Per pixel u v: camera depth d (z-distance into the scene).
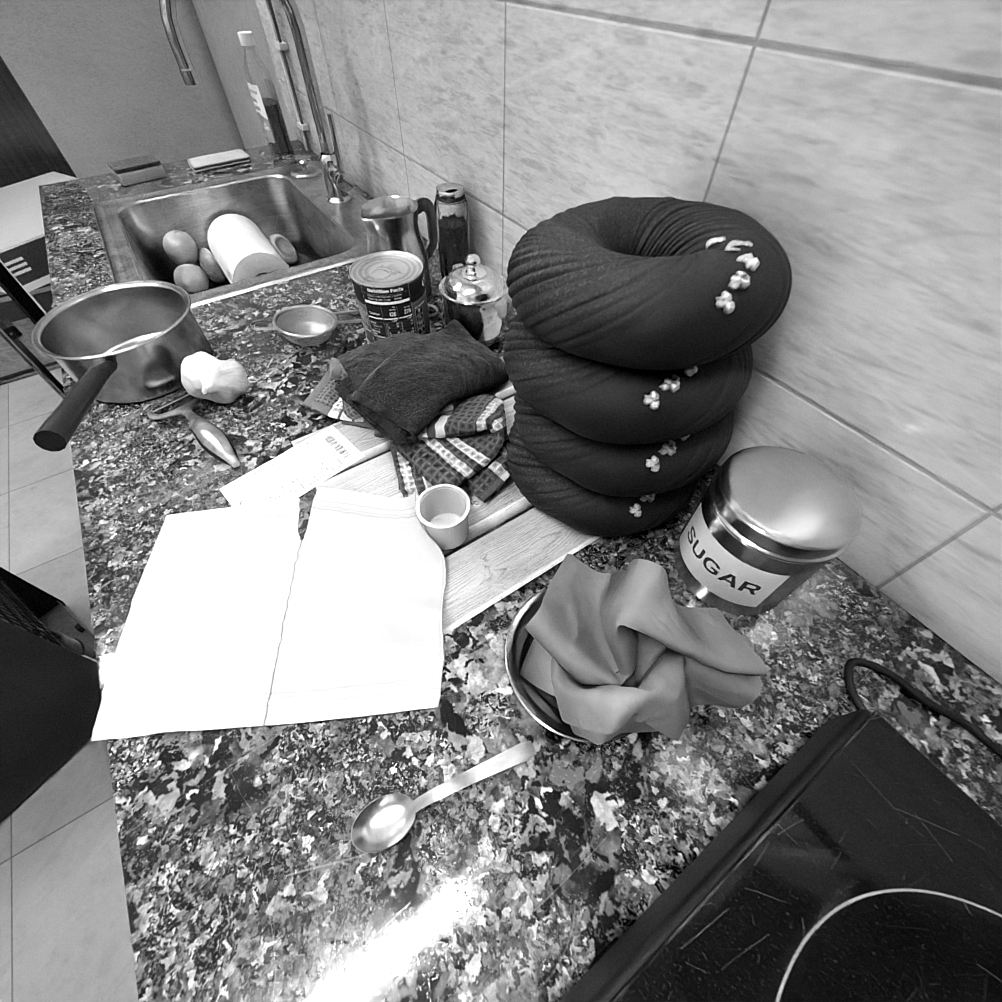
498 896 0.280
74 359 0.497
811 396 0.379
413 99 0.674
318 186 1.000
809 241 0.331
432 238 0.713
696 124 0.360
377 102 0.767
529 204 0.564
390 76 0.699
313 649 0.372
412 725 0.339
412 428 0.463
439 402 0.473
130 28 1.490
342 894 0.281
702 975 0.217
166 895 0.281
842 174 0.299
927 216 0.274
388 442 0.519
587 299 0.273
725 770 0.321
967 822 0.253
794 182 0.323
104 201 0.946
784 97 0.306
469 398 0.520
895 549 0.377
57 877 0.957
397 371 0.485
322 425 0.538
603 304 0.270
